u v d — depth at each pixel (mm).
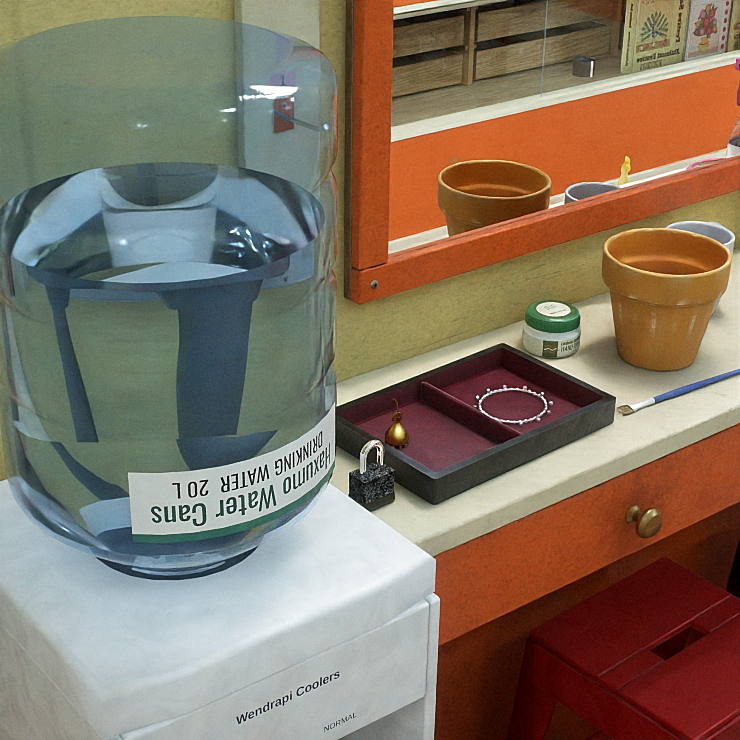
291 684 1158
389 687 1235
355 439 1482
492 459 1447
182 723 1100
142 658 1091
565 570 1526
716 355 1712
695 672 1827
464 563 1419
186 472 1067
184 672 1085
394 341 1673
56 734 1157
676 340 1643
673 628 1906
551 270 1792
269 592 1167
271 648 1128
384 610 1194
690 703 1775
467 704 1999
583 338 1747
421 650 1243
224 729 1130
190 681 1088
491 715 2043
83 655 1093
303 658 1155
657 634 1895
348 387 1628
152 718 1084
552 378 1606
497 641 1987
